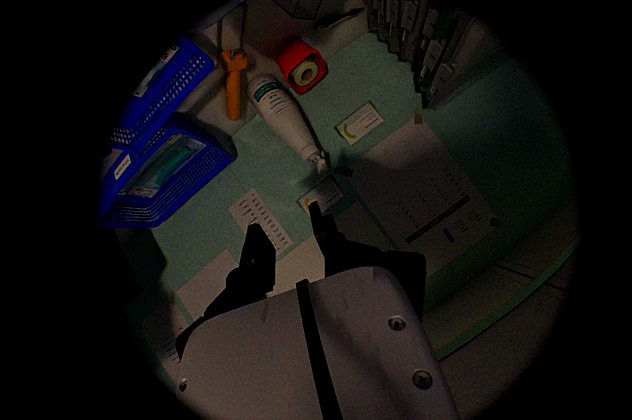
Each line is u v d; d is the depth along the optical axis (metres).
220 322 0.087
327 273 0.102
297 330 0.074
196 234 0.521
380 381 0.055
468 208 0.440
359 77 0.472
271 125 0.413
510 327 0.261
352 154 0.473
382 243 0.462
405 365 0.058
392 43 0.411
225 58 0.307
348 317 0.073
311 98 0.486
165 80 0.284
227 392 0.060
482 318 0.316
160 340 0.536
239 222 0.505
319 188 0.477
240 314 0.088
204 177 0.481
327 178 0.475
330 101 0.480
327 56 0.475
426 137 0.452
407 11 0.296
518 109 0.427
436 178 0.448
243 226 0.503
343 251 0.111
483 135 0.438
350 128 0.469
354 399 0.053
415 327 0.067
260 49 0.356
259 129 0.501
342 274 0.091
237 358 0.070
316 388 0.053
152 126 0.293
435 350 0.325
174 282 0.530
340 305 0.078
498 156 0.434
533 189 0.423
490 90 0.435
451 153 0.447
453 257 0.444
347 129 0.470
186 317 0.525
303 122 0.414
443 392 0.051
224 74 0.355
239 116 0.439
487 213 0.436
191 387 0.065
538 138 0.421
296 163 0.489
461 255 0.443
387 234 0.463
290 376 0.061
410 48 0.412
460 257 0.443
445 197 0.446
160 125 0.295
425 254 0.451
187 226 0.525
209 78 0.342
